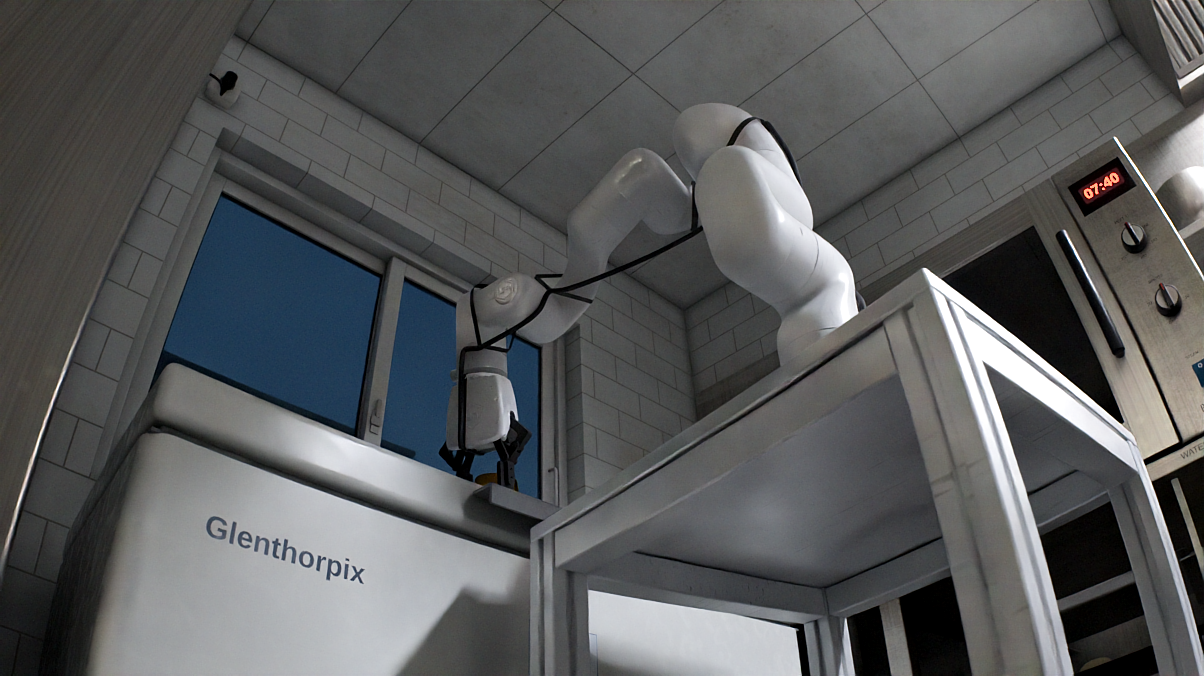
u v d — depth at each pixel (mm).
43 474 1058
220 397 627
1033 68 1955
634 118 2153
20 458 465
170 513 549
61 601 743
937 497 378
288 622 580
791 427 493
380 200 1972
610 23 1893
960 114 2117
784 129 2187
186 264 1583
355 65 1958
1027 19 1819
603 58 1983
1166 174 1593
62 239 562
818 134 2201
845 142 2224
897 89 2054
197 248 1623
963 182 2124
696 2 1842
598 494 653
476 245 2176
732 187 815
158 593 511
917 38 1906
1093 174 1120
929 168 2244
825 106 2114
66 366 524
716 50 1964
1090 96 1852
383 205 1972
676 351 2703
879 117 2141
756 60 1989
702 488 549
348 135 1993
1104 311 981
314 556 628
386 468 725
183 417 593
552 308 1134
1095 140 1801
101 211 602
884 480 644
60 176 581
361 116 2067
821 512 693
